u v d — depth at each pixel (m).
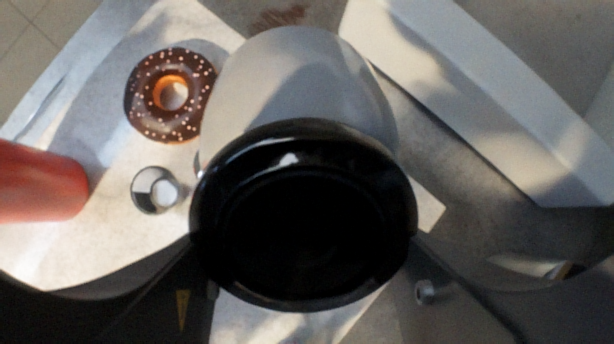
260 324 0.457
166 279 0.092
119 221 0.457
